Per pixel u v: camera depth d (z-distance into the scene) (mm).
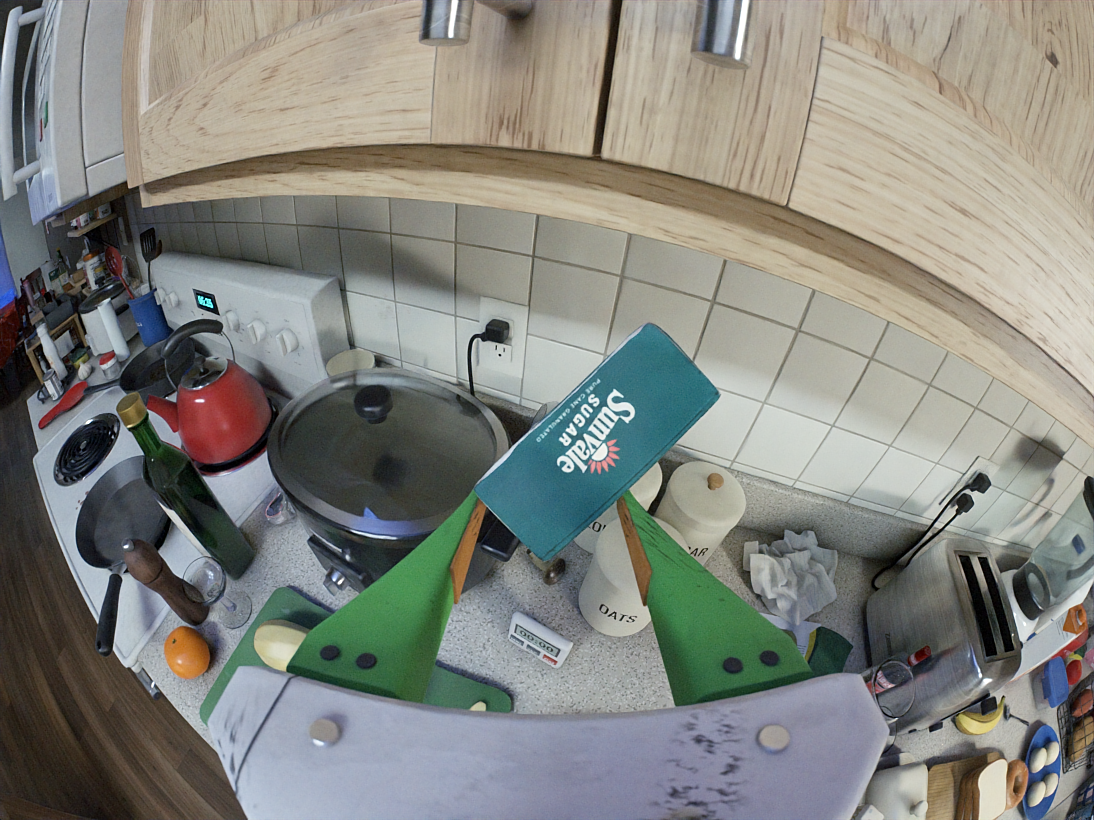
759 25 66
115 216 778
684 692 67
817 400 446
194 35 101
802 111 77
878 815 146
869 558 531
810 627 440
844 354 401
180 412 490
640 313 471
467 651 406
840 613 453
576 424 140
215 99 124
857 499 502
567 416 141
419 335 607
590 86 94
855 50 59
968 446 376
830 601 464
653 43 80
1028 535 373
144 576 258
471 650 408
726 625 79
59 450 440
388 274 559
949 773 176
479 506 151
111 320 645
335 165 153
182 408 488
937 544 349
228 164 170
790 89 75
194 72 121
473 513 143
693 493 460
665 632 87
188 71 121
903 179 74
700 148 95
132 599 317
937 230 76
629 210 131
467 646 411
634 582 365
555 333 527
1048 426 283
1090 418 71
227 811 473
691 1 69
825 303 380
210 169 176
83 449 467
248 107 124
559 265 470
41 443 427
